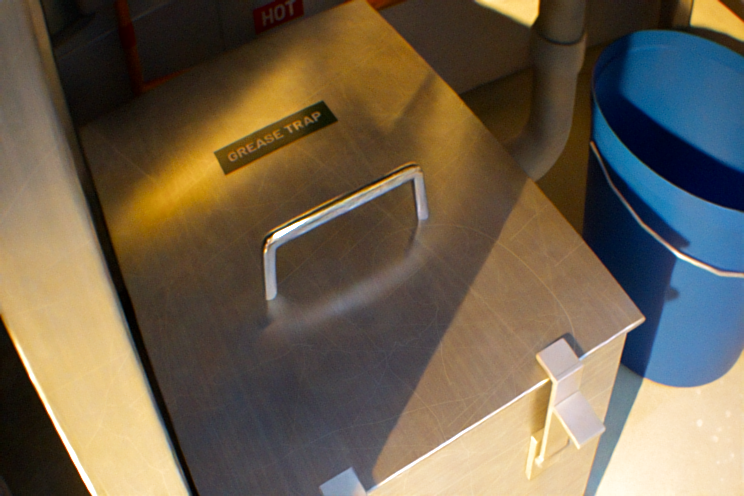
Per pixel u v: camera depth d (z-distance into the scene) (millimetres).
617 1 1106
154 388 864
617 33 1156
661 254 711
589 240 822
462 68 1044
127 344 264
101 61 741
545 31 573
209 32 799
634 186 686
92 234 228
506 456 503
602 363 497
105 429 283
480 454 481
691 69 807
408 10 929
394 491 450
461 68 1043
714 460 799
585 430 457
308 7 849
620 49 777
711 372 826
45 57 632
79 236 223
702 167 888
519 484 544
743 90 785
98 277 238
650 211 686
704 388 845
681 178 913
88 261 231
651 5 1149
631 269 756
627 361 851
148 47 766
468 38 1012
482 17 999
